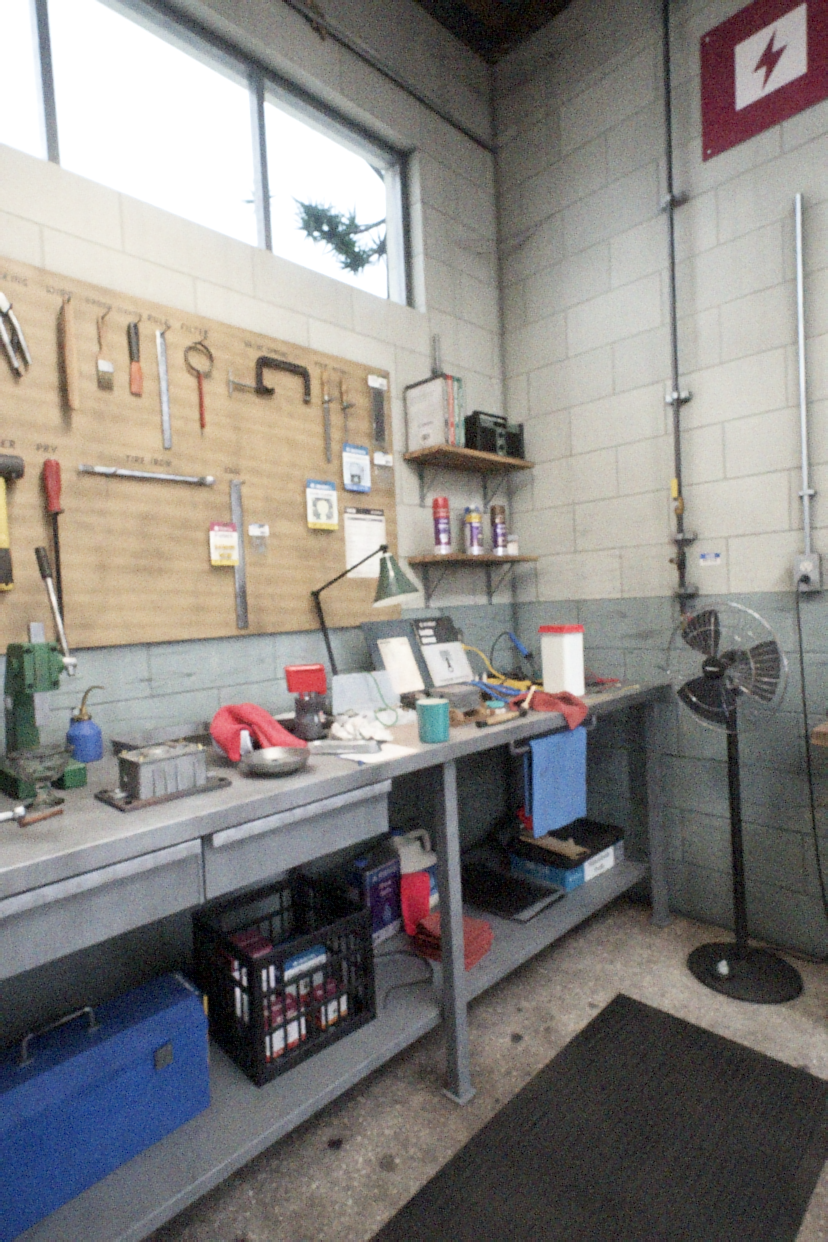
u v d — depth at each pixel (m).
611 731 2.692
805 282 2.132
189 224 1.940
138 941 1.798
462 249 2.805
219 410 1.974
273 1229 1.343
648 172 2.477
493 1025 1.926
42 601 1.629
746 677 2.018
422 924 1.983
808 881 2.210
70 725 1.638
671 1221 1.316
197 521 1.918
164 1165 1.267
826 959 2.113
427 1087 1.698
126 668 1.786
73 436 1.687
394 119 2.536
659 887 2.454
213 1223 1.364
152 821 1.102
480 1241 1.293
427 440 2.459
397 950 1.887
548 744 1.908
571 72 2.682
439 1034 1.898
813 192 2.108
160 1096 1.326
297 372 2.151
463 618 2.769
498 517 2.687
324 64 2.304
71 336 1.645
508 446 2.741
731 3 2.257
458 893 1.653
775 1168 1.425
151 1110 1.313
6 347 1.570
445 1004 1.662
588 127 2.641
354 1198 1.400
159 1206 1.183
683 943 2.323
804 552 2.167
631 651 2.612
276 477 2.110
